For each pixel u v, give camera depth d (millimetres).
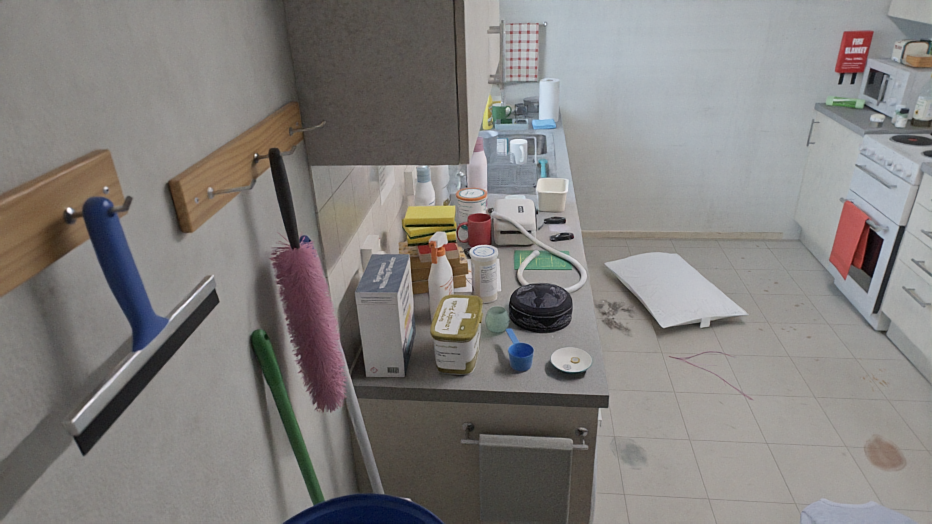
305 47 1094
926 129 3108
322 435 1308
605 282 3659
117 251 555
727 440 2472
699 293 3177
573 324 1633
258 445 994
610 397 2732
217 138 849
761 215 4039
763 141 3821
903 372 2812
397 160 1172
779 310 3316
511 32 3628
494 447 1387
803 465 2341
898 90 3227
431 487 1563
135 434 680
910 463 2330
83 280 597
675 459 2392
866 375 2802
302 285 988
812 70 3606
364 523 806
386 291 1356
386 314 1379
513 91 3842
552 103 3444
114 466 645
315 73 1113
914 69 3184
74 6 580
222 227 867
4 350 507
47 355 553
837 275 3376
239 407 926
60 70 563
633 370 2898
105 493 632
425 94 1109
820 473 2303
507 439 1389
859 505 2155
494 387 1411
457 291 1813
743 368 2881
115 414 549
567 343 1556
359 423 1338
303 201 1178
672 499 2221
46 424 553
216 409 857
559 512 1442
